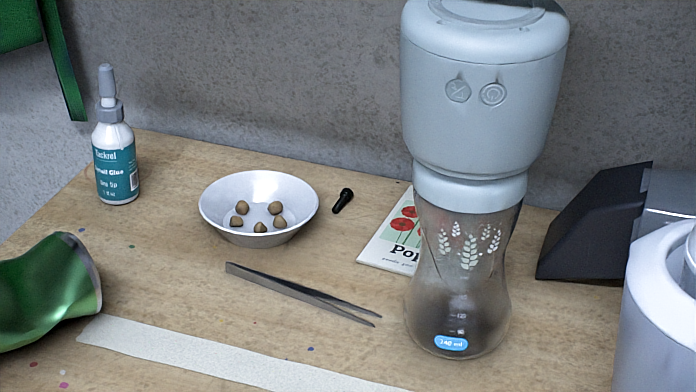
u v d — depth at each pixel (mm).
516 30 547
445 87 558
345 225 804
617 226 705
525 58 544
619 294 739
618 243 711
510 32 545
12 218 1056
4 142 1008
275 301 723
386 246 776
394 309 719
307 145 894
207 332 694
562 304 728
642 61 761
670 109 772
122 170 803
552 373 668
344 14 820
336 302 720
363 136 871
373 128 864
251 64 871
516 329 704
